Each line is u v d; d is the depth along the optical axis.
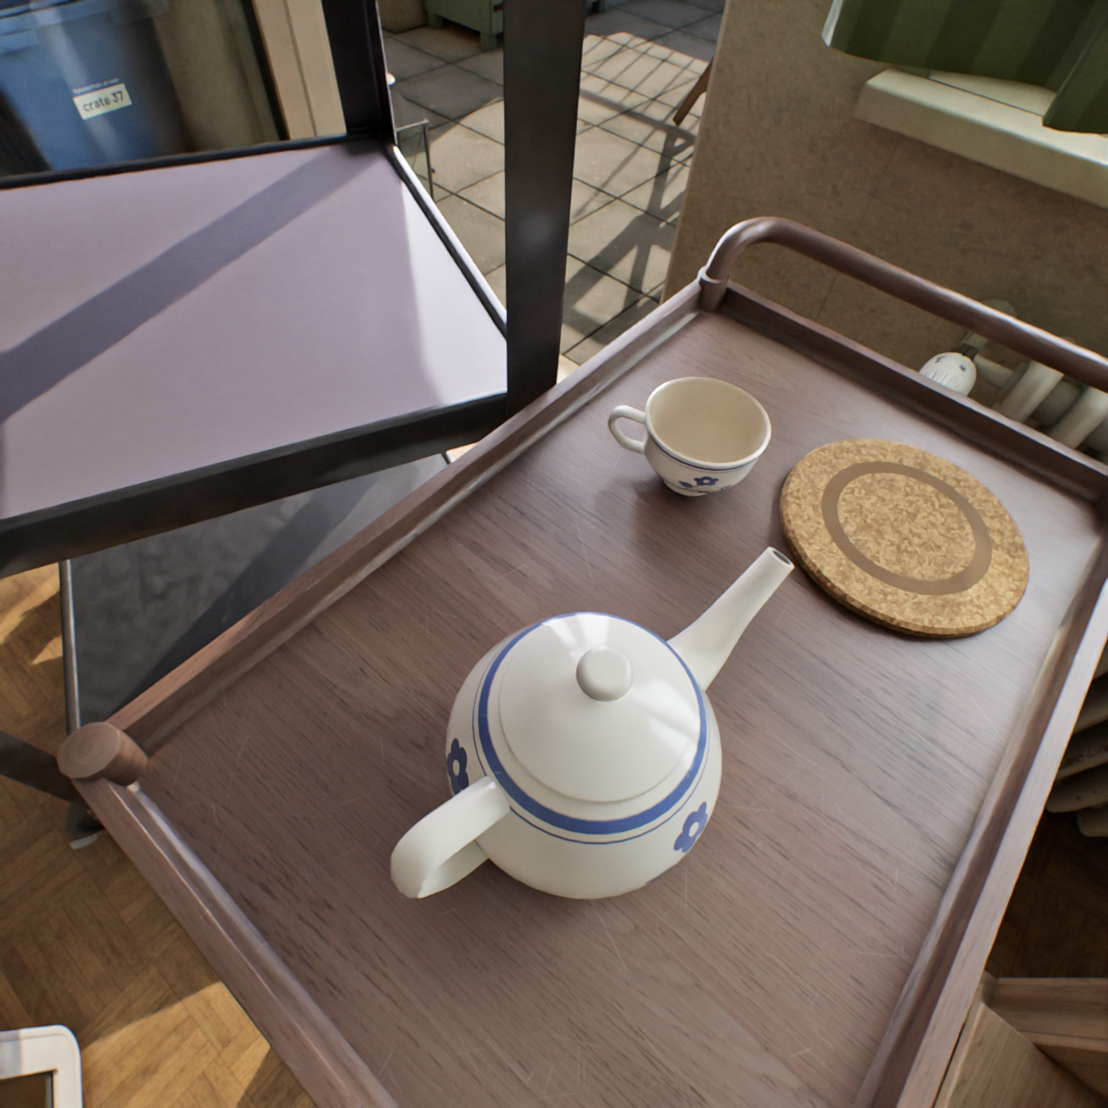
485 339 0.633
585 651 0.262
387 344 0.620
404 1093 0.277
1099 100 0.365
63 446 0.523
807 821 0.352
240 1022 0.849
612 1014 0.298
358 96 0.826
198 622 0.960
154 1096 0.803
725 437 0.487
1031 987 0.797
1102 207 0.587
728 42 0.702
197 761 0.351
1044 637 0.428
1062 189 0.553
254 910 0.313
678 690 0.264
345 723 0.367
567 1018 0.296
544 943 0.312
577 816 0.245
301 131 1.341
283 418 0.555
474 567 0.433
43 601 1.179
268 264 0.682
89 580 0.990
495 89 2.576
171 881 0.298
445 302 0.663
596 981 0.304
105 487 0.502
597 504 0.470
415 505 0.432
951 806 0.361
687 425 0.493
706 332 0.594
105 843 0.960
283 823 0.335
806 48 0.659
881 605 0.420
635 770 0.243
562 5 0.356
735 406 0.472
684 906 0.325
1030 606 0.441
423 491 0.439
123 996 0.857
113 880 0.933
